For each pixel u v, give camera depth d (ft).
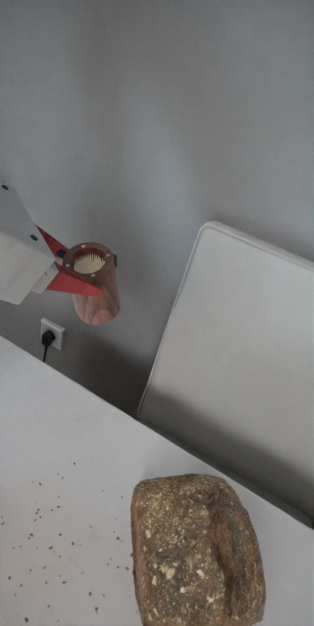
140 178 2.850
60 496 1.639
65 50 2.661
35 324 4.300
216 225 2.383
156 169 2.757
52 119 2.967
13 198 1.155
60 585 1.405
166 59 2.384
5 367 2.081
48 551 1.477
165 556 1.333
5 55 2.898
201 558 1.312
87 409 1.993
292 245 2.556
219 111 2.381
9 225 0.962
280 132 2.278
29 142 3.171
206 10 2.166
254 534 1.469
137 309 3.475
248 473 2.954
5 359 2.122
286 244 2.572
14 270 0.976
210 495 1.484
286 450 2.720
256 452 2.837
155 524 1.414
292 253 2.335
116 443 1.882
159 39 2.350
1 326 4.638
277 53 2.106
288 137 2.271
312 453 2.642
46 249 1.018
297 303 2.296
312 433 2.578
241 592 1.301
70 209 3.299
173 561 1.318
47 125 3.013
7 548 1.456
